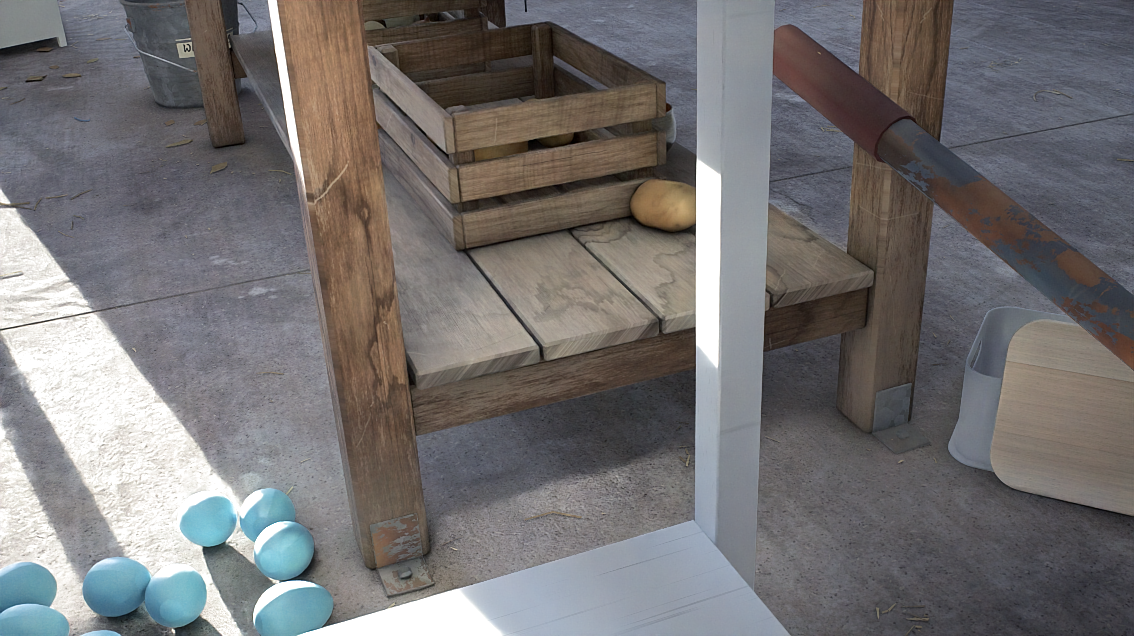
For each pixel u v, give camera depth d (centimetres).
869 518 125.6
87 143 257.0
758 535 123.9
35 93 297.4
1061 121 241.2
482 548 124.0
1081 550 119.0
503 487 133.8
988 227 69.9
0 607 112.1
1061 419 124.3
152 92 281.5
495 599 82.4
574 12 349.8
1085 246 185.4
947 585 115.4
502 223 139.0
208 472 139.0
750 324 79.2
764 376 153.5
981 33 308.5
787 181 216.5
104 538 128.2
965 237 190.5
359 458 114.9
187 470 139.6
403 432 115.5
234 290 184.6
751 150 73.4
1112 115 243.5
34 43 349.4
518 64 214.0
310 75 97.5
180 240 204.1
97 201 223.7
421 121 140.4
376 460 115.7
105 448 144.7
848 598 114.4
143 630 114.5
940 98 122.8
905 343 135.8
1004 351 145.6
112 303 182.3
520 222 139.8
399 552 121.2
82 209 220.2
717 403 81.2
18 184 234.9
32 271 195.0
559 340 118.1
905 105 121.5
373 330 109.6
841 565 118.9
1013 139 232.3
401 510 119.4
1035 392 124.9
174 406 153.2
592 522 127.2
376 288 107.9
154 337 171.2
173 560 124.3
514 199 150.6
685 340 125.6
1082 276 65.4
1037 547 119.9
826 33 314.5
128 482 137.8
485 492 133.1
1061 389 123.6
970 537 121.9
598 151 139.9
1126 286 172.1
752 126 72.7
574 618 80.2
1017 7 333.8
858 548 121.2
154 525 130.0
